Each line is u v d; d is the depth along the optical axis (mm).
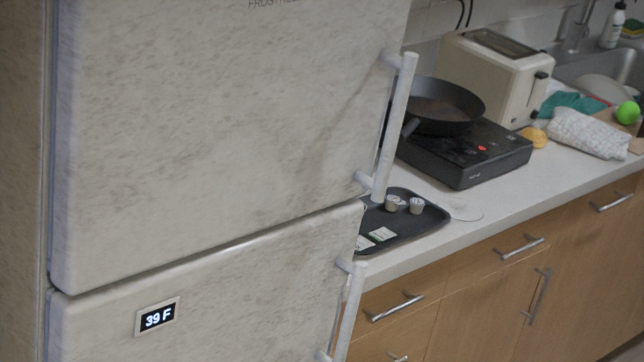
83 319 1424
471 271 2412
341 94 1579
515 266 2575
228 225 1545
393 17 1575
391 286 2174
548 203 2441
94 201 1326
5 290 1494
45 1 1208
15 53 1281
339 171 1679
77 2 1167
